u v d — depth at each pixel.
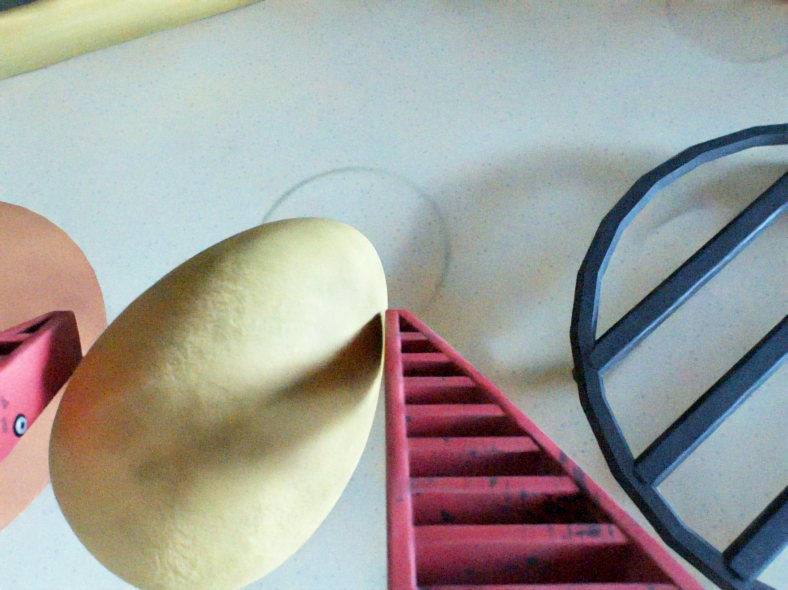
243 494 0.123
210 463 0.121
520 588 0.071
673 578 0.072
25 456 0.214
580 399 0.201
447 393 0.113
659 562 0.074
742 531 0.185
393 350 0.125
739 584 0.175
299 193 0.262
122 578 0.131
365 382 0.139
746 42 0.273
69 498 0.128
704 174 0.250
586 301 0.210
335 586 0.203
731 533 0.200
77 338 0.145
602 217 0.246
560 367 0.225
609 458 0.192
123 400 0.122
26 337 0.130
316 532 0.210
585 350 0.204
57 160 0.278
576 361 0.205
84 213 0.266
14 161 0.280
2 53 0.287
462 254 0.245
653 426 0.214
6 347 0.129
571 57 0.278
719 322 0.226
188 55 0.296
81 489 0.125
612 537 0.078
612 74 0.272
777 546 0.177
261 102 0.282
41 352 0.129
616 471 0.190
